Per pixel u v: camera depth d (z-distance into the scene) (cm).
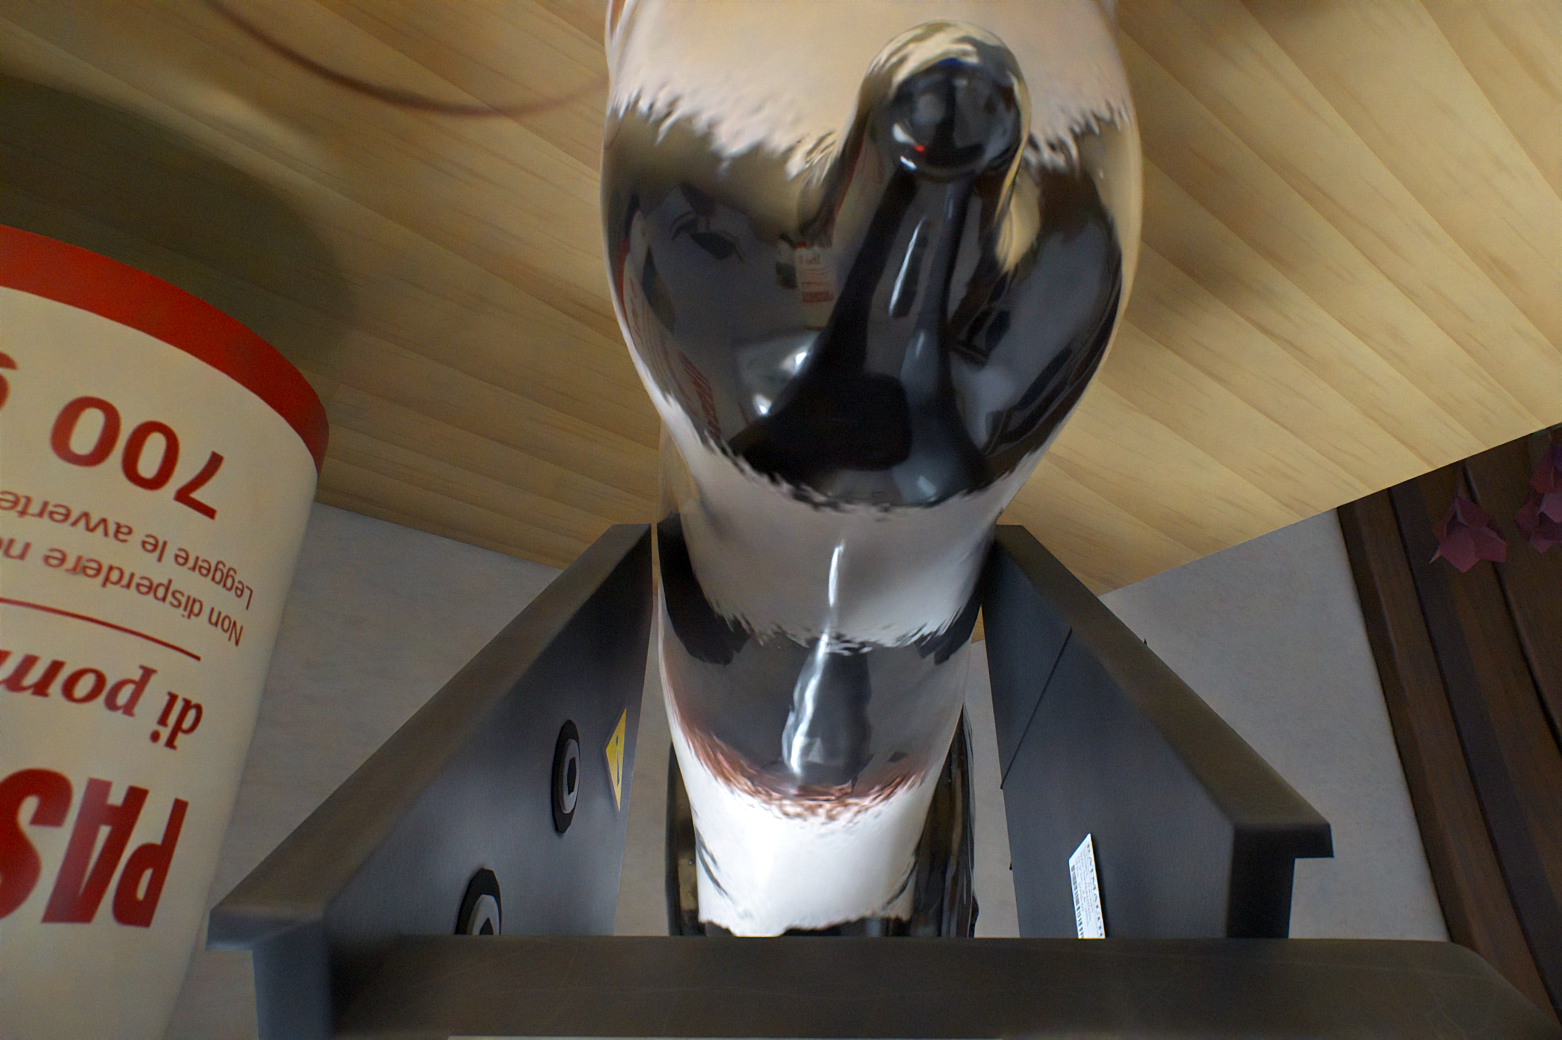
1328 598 59.1
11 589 11.4
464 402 20.9
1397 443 22.2
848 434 5.8
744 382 5.8
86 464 12.3
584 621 8.6
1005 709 10.6
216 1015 20.4
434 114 14.5
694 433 6.5
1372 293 17.8
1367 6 12.9
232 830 21.6
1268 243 16.7
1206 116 14.4
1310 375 19.9
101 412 12.6
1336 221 16.2
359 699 24.2
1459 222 16.3
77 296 12.9
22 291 12.6
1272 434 21.9
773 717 9.8
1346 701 55.8
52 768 11.3
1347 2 12.9
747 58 5.8
